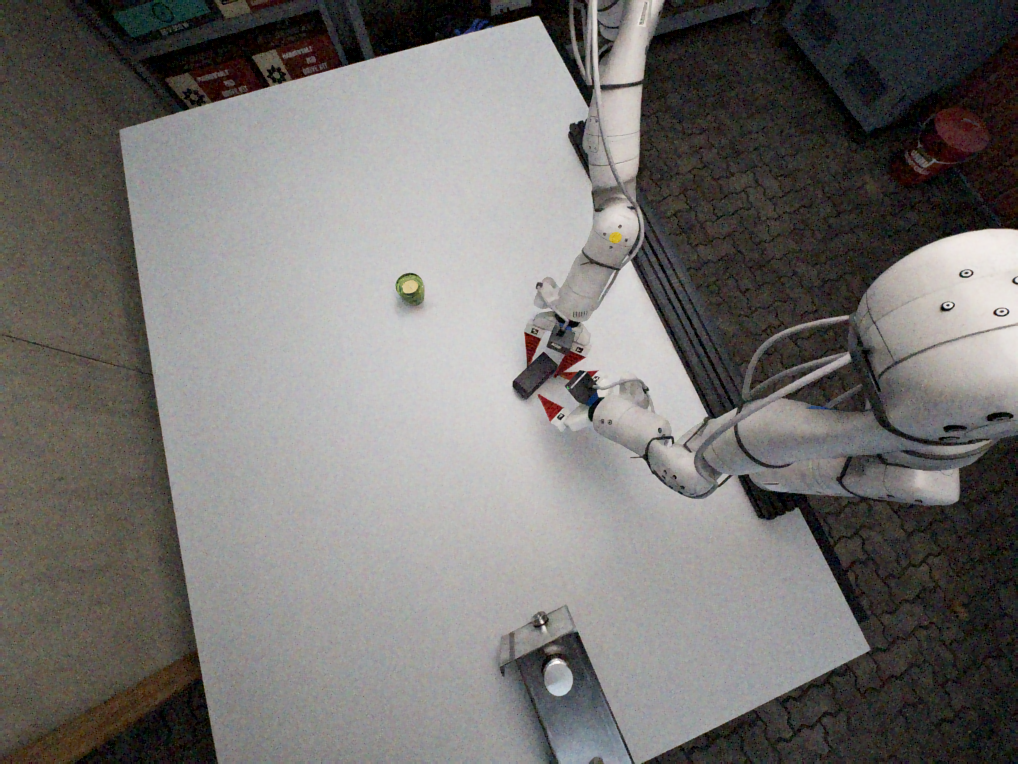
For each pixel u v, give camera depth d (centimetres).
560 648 62.8
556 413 70.2
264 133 101.1
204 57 177.1
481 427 82.9
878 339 22.3
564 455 81.7
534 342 76.2
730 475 45.4
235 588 74.6
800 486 64.1
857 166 208.4
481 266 92.3
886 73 183.7
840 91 205.1
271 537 77.0
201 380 84.6
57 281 95.7
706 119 214.6
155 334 87.1
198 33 159.7
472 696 70.8
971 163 199.5
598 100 37.7
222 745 68.2
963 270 18.9
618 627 73.9
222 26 160.8
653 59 225.0
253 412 83.0
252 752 68.1
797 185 204.7
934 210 203.0
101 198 120.3
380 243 93.5
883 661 150.3
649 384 85.8
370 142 100.7
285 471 80.1
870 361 23.9
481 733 69.4
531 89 105.8
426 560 76.4
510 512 78.8
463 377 85.6
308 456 80.9
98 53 144.9
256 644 72.3
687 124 213.5
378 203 96.2
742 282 190.0
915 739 143.9
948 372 18.6
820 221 199.4
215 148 99.7
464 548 77.0
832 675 149.3
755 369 179.2
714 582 76.1
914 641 152.1
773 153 209.6
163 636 88.3
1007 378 16.9
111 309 108.8
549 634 65.5
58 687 66.8
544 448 82.0
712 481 43.7
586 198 97.4
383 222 94.9
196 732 141.4
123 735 140.6
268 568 75.6
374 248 93.1
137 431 102.4
